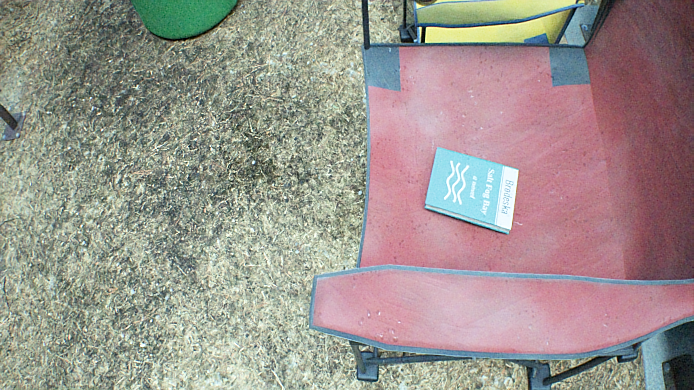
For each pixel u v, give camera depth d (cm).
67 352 120.0
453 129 102.0
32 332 122.4
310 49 163.1
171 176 143.4
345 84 155.3
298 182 139.8
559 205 90.7
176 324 122.9
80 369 117.9
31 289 128.8
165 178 143.3
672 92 72.8
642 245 77.7
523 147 97.9
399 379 113.4
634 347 72.4
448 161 96.3
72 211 140.3
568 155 93.8
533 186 94.2
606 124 91.8
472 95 103.1
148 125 152.8
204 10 161.6
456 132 101.8
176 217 137.0
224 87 157.8
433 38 127.6
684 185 67.4
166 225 136.1
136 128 152.6
